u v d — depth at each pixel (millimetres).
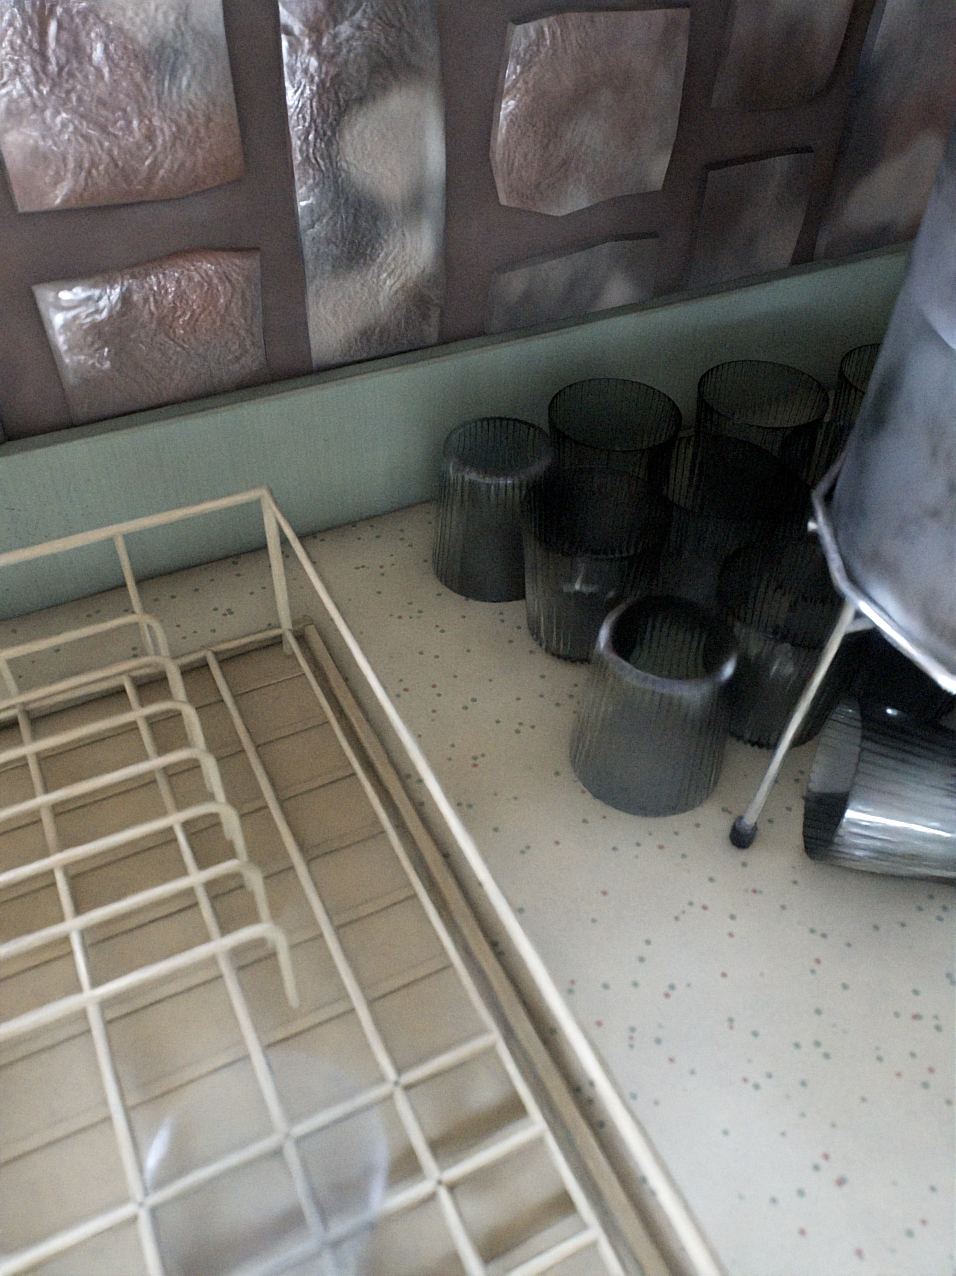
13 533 593
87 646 614
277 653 608
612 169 634
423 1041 444
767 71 638
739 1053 448
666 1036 453
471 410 686
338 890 496
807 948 484
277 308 601
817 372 818
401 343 649
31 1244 386
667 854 520
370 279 610
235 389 617
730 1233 398
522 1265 384
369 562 675
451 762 558
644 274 694
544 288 665
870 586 416
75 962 467
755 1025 457
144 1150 410
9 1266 360
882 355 407
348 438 656
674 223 690
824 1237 397
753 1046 450
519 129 589
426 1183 383
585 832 528
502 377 680
